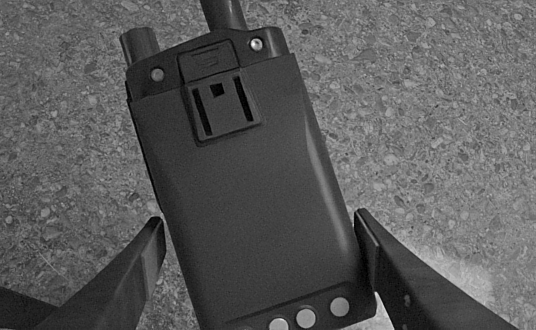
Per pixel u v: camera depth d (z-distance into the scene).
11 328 0.358
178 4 0.495
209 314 0.143
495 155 0.481
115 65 0.465
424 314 0.102
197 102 0.151
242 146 0.148
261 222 0.145
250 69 0.154
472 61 0.514
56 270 0.400
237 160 0.147
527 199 0.469
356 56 0.498
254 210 0.146
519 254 0.450
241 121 0.146
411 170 0.465
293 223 0.146
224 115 0.146
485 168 0.475
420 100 0.491
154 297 0.403
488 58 0.517
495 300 0.434
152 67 0.155
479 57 0.516
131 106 0.152
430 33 0.519
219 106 0.147
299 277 0.144
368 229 0.152
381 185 0.457
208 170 0.146
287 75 0.153
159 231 0.161
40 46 0.463
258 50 0.158
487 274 0.441
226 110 0.147
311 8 0.511
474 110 0.494
